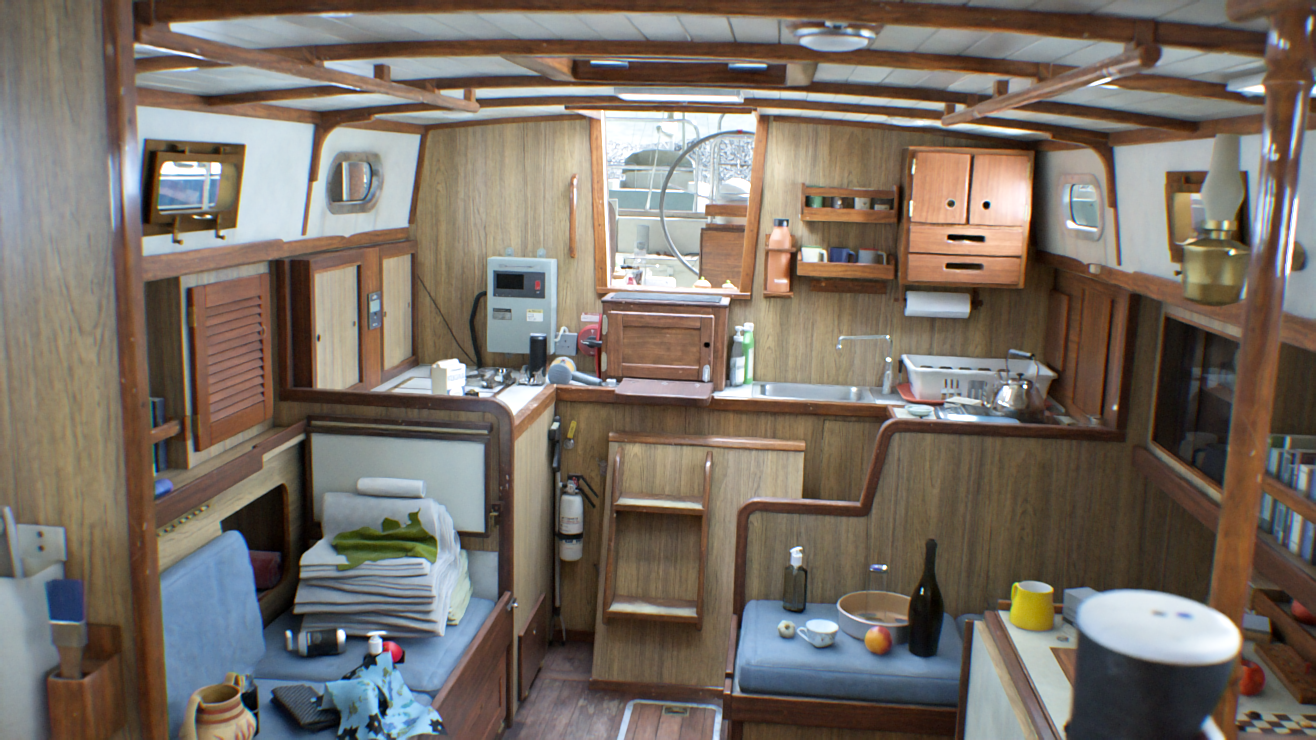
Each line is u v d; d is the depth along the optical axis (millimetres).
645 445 3908
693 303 4003
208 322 2922
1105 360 3444
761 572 3300
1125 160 3054
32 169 1255
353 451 3307
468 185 4258
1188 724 568
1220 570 1197
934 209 3874
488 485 3273
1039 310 4124
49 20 1224
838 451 3922
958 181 3850
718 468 3870
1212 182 2049
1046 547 3202
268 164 3112
